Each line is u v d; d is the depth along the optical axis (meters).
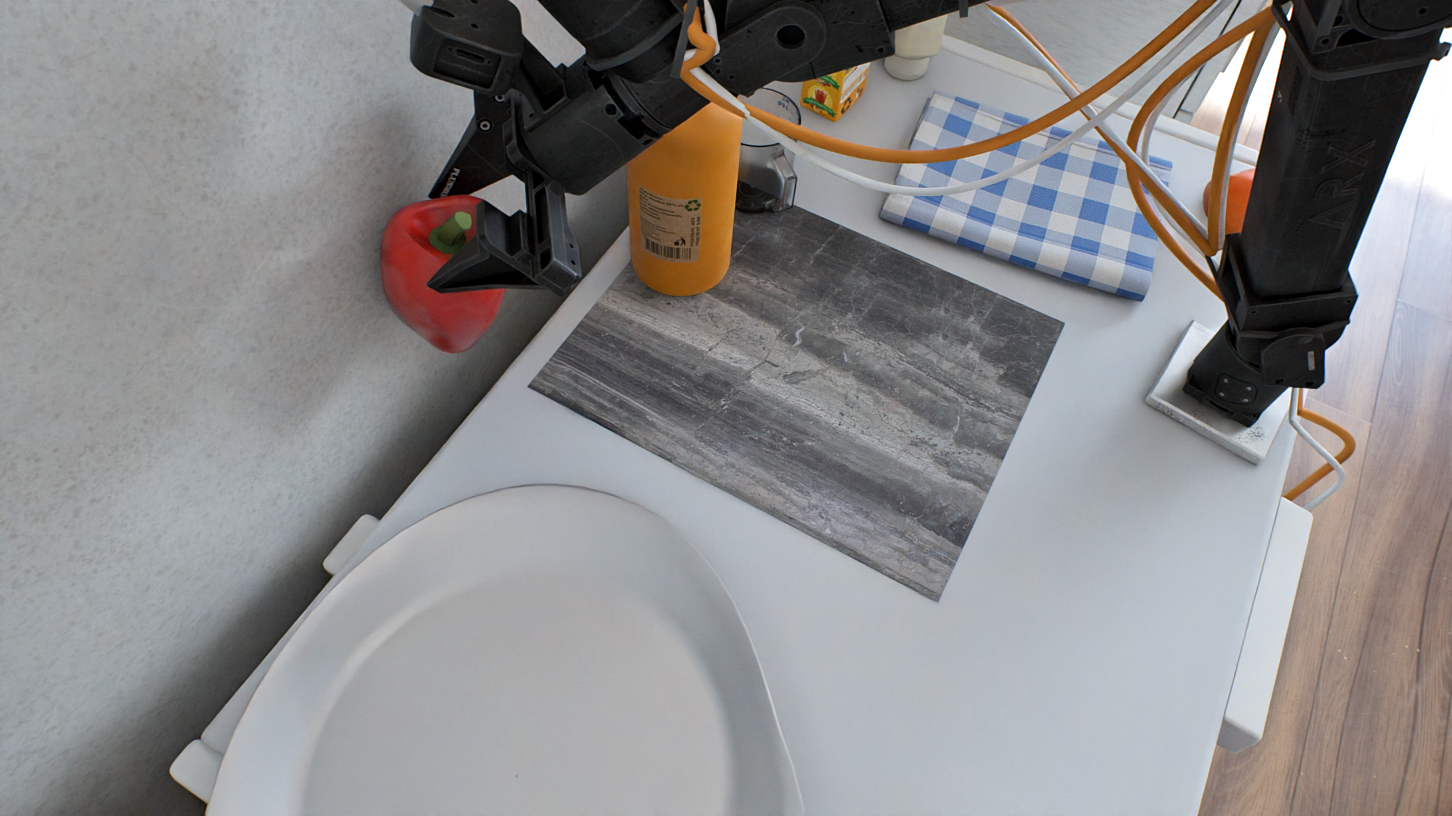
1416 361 1.745
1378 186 0.462
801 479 0.630
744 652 0.536
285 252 0.494
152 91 0.385
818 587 0.591
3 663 0.448
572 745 0.532
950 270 0.735
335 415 0.598
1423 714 1.390
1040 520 0.621
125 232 0.403
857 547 0.605
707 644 0.557
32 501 0.421
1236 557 0.611
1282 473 0.647
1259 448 0.643
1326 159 0.448
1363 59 0.399
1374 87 0.411
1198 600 0.594
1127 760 0.540
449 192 0.547
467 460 0.630
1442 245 1.908
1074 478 0.639
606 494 0.597
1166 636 0.581
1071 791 0.530
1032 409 0.668
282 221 0.482
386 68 0.500
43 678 0.475
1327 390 1.702
